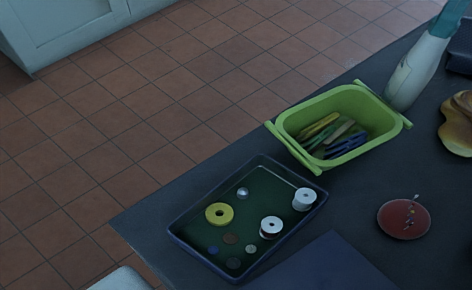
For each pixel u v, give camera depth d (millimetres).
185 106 1892
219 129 1837
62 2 1751
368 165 762
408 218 684
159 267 679
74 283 1537
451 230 706
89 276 1548
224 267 674
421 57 689
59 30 1847
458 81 849
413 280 669
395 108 795
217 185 691
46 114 1874
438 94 834
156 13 2155
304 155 688
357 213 721
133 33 2093
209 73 1978
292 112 727
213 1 2194
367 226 710
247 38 2077
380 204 728
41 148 1795
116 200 1685
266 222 664
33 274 1552
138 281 719
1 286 1533
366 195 736
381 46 2051
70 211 1665
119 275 722
